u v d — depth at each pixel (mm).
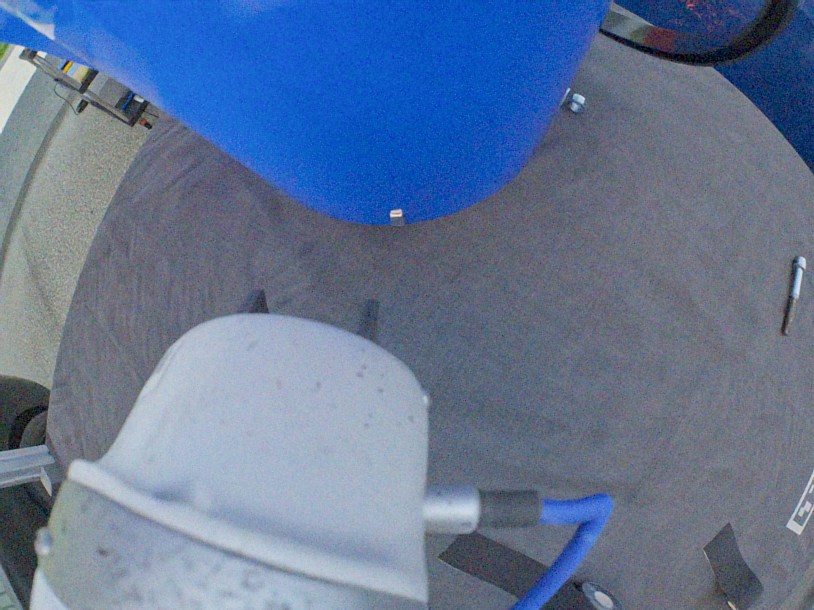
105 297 241
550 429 189
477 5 54
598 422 186
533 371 194
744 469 162
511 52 74
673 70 194
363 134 101
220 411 57
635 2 307
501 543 186
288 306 216
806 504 133
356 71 70
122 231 244
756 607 121
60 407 245
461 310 202
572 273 195
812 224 162
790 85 190
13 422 636
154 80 64
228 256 225
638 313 188
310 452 55
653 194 192
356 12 51
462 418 197
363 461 59
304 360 69
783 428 157
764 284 172
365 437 63
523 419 192
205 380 62
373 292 209
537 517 66
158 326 229
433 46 66
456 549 187
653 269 188
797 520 133
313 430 59
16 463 182
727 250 180
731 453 166
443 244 207
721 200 183
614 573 171
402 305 207
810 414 149
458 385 199
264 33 52
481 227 205
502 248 202
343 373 70
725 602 140
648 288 188
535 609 64
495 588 182
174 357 71
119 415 230
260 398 60
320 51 61
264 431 55
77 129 1481
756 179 178
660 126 194
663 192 191
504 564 183
